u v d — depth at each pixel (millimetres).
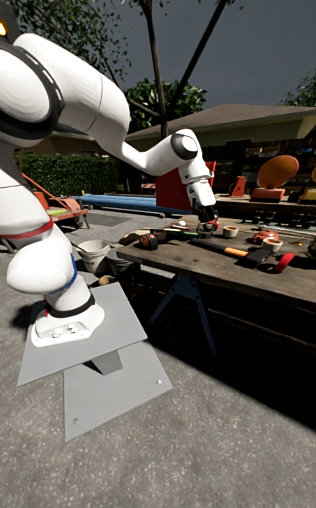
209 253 640
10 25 1669
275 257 596
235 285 485
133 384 825
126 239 2049
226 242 727
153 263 610
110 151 423
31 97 198
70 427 693
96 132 336
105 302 648
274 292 436
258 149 3902
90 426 694
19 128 213
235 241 734
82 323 492
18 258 308
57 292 375
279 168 955
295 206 941
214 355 916
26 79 189
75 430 684
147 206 3733
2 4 1588
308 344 728
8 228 289
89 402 766
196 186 546
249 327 813
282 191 997
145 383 827
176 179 1375
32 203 299
